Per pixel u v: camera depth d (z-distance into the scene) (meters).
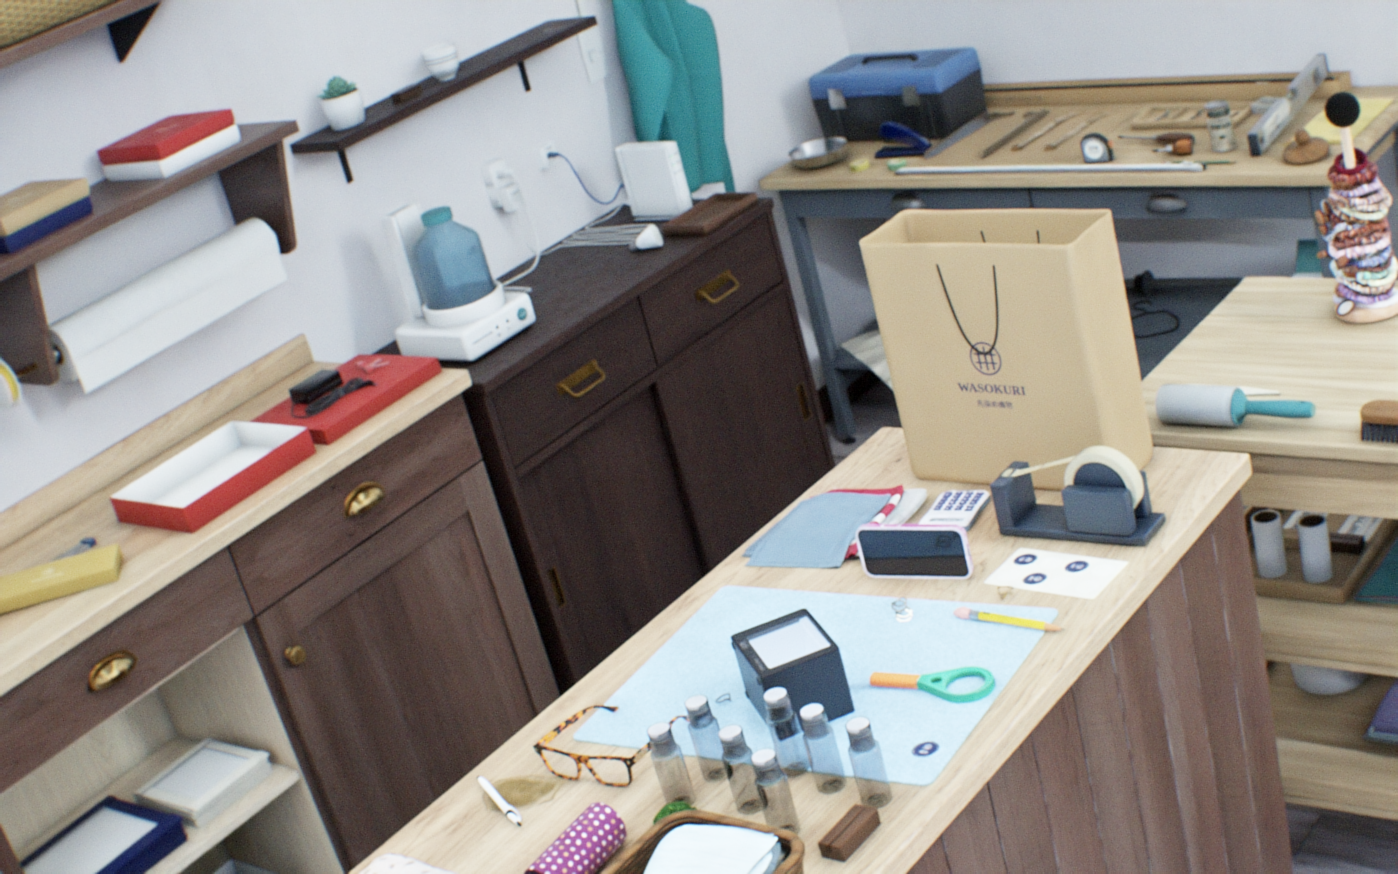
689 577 4.306
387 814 3.618
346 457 3.454
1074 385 2.560
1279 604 3.079
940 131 4.847
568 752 2.260
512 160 4.379
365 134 3.847
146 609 3.162
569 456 3.986
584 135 4.556
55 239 3.186
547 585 3.920
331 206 3.981
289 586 3.399
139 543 3.274
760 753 2.057
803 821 2.099
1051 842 2.296
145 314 3.450
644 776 2.254
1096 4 4.838
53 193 3.220
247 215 3.749
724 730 2.115
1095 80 4.905
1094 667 2.350
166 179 3.380
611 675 2.489
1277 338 3.068
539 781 2.295
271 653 3.375
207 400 3.747
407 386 3.629
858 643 2.413
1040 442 2.637
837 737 2.231
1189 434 2.837
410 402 3.586
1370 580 3.068
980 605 2.427
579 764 2.259
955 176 4.561
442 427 3.666
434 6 4.162
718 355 4.304
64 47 3.453
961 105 4.868
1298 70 4.600
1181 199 4.266
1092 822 2.374
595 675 2.499
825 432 4.624
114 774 3.591
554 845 2.073
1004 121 4.881
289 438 3.494
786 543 2.685
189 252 3.569
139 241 3.617
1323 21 4.504
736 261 4.330
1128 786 2.444
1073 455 2.615
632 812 2.191
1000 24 5.028
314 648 3.461
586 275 4.195
